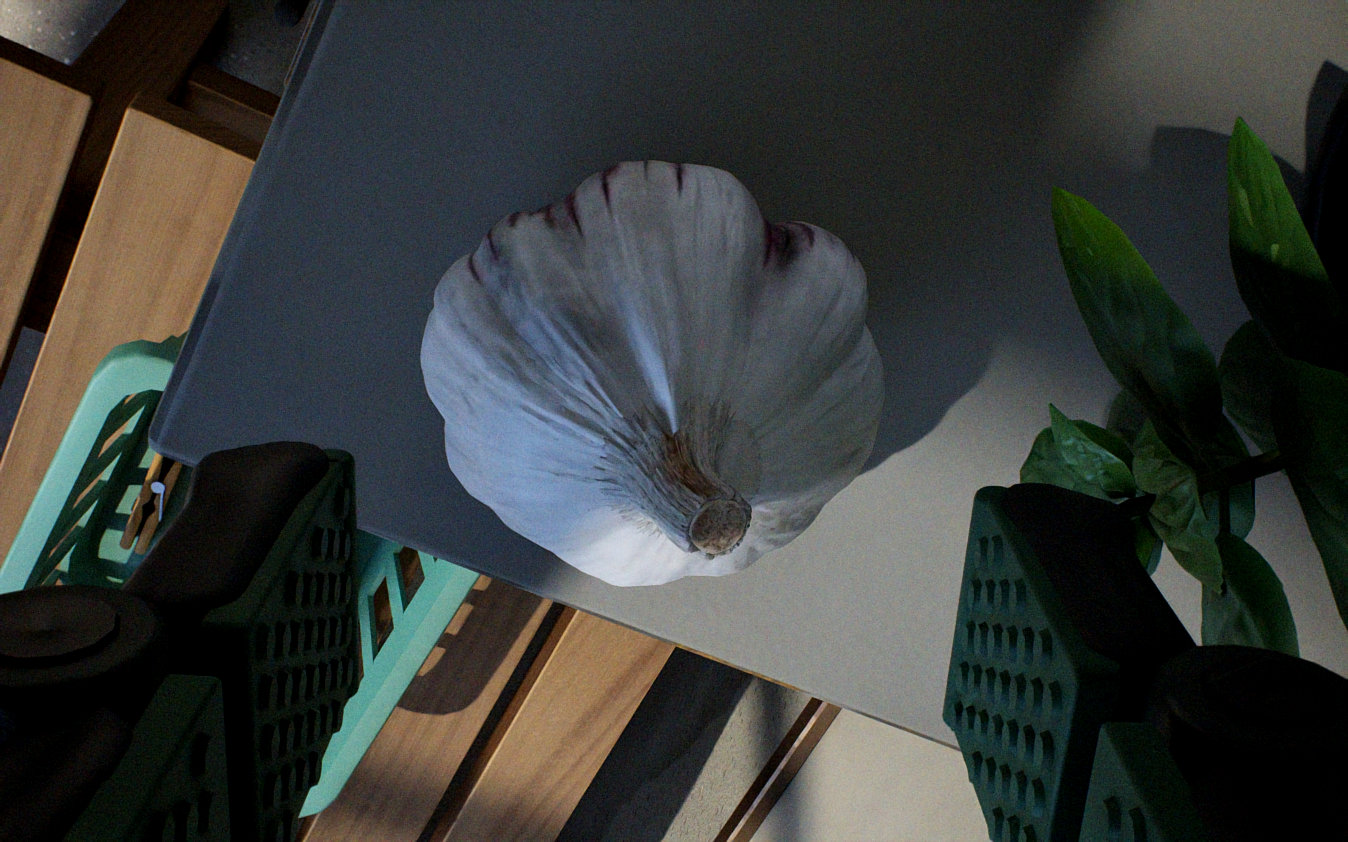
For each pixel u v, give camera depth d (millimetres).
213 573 115
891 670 262
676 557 195
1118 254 178
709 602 252
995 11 207
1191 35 211
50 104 618
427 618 661
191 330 222
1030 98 213
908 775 826
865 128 214
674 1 203
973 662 142
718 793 1021
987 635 137
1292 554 257
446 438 206
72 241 672
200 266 658
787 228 200
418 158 210
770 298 188
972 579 143
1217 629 188
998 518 136
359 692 697
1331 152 213
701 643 256
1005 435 240
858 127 213
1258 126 218
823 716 923
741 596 252
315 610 130
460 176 212
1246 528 197
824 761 919
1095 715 113
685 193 188
